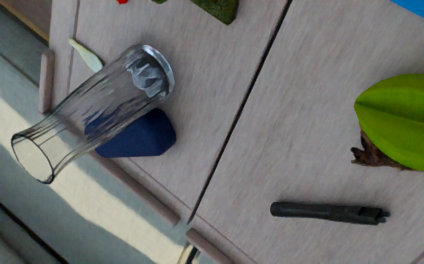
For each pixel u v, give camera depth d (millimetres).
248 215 873
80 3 843
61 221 1454
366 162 657
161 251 1248
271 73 704
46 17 1325
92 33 863
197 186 909
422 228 693
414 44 578
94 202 1293
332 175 732
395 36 585
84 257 1491
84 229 1398
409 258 730
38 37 1278
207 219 940
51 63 954
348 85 648
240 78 737
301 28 645
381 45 599
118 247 1343
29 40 1258
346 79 646
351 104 659
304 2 626
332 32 625
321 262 831
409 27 572
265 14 664
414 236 706
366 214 712
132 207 1218
